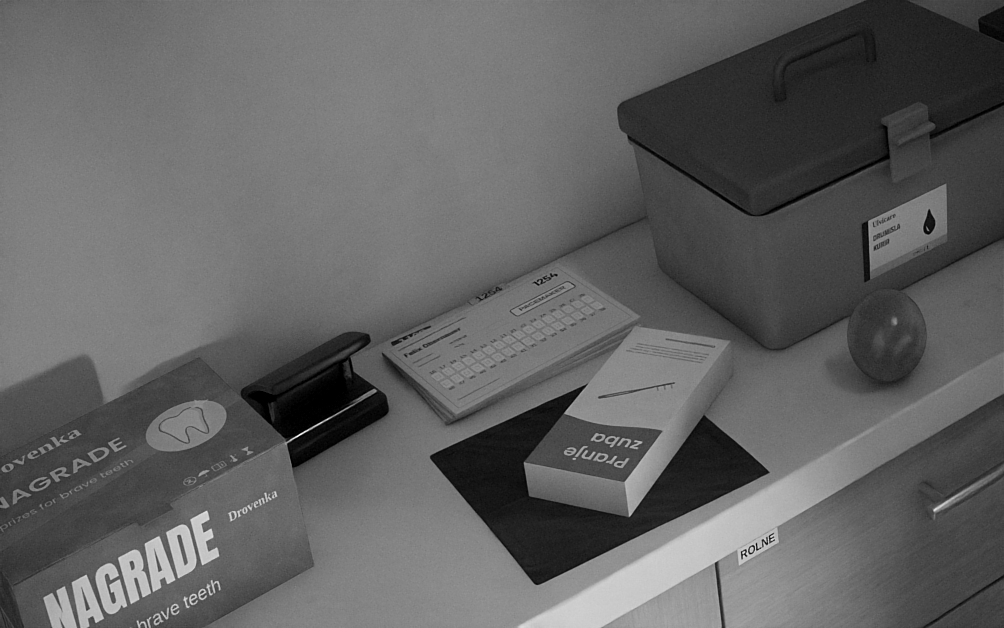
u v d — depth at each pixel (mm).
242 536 1564
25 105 1648
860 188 1726
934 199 1776
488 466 1686
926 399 1651
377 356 1882
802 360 1735
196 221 1765
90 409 1767
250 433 1579
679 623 1608
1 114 1640
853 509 1674
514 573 1554
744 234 1712
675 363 1707
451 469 1693
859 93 1777
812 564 1668
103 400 1771
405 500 1668
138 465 1569
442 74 1850
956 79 1765
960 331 1725
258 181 1785
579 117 1944
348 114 1811
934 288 1795
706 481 1608
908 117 1708
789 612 1672
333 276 1856
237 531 1560
